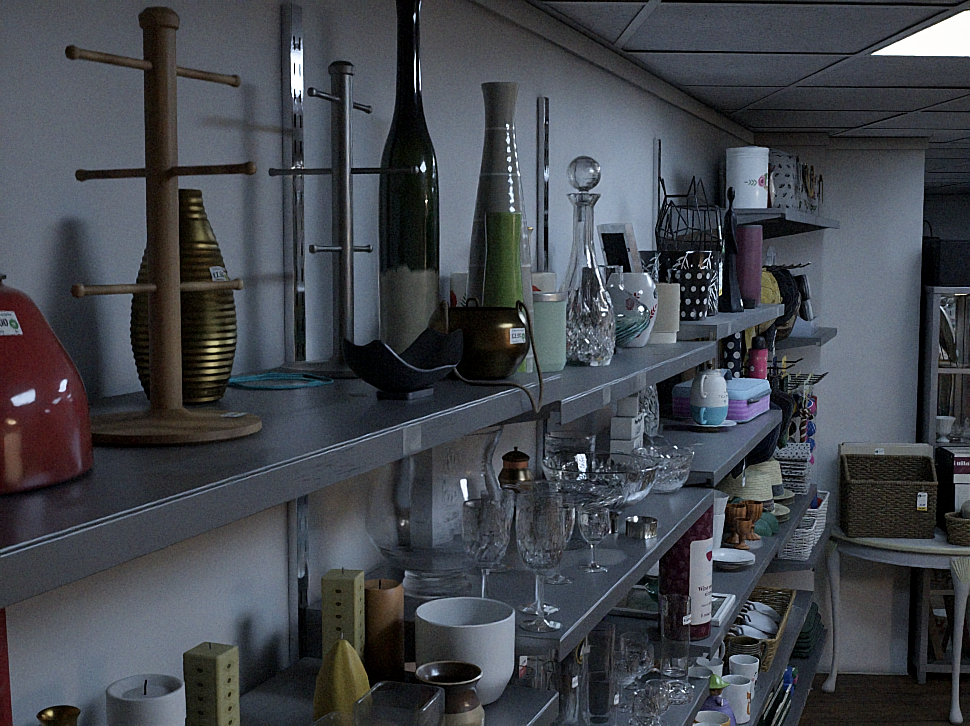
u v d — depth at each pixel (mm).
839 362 5217
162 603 1327
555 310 1761
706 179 4100
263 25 1479
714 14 2483
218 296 1133
